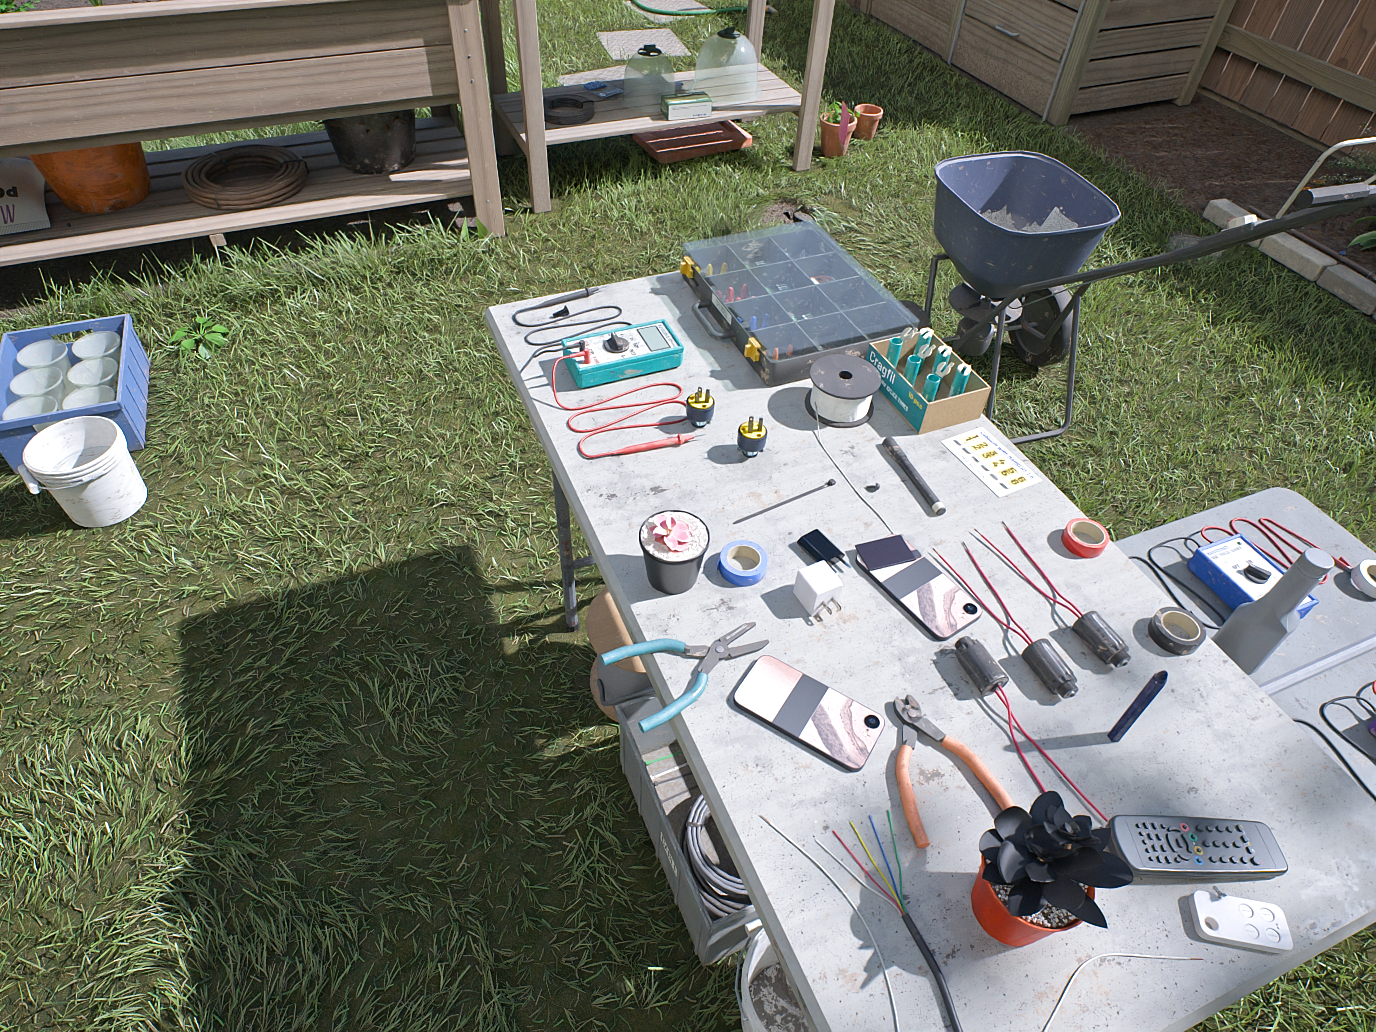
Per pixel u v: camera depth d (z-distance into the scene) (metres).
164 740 1.638
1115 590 1.017
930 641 0.957
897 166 3.474
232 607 1.865
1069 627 0.977
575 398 1.232
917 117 3.854
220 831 1.526
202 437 2.237
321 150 3.042
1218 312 2.774
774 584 1.006
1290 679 1.139
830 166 3.416
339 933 1.405
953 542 1.062
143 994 1.335
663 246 2.993
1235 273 2.994
